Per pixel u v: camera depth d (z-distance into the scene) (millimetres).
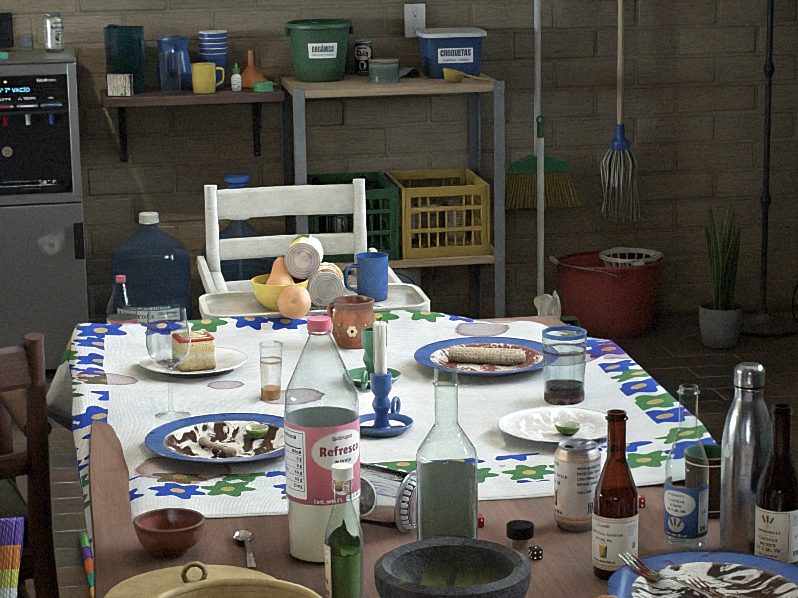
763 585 2532
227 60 6896
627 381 3553
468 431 3337
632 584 2515
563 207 7215
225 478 3110
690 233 7315
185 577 2584
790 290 7432
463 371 3625
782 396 6280
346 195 4662
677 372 6575
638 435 3278
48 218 6497
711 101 7217
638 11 7102
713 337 6861
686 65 7172
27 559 3830
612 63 7125
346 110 7006
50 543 3834
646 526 2870
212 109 6923
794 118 7287
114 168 6915
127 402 3507
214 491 3047
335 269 4237
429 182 7112
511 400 3515
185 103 6622
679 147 7235
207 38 6753
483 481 3076
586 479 2831
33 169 6579
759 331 7032
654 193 7257
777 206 7347
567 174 7103
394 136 7050
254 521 2916
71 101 6427
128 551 2801
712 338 6864
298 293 3988
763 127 7271
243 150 6973
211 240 4617
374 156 7058
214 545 2820
